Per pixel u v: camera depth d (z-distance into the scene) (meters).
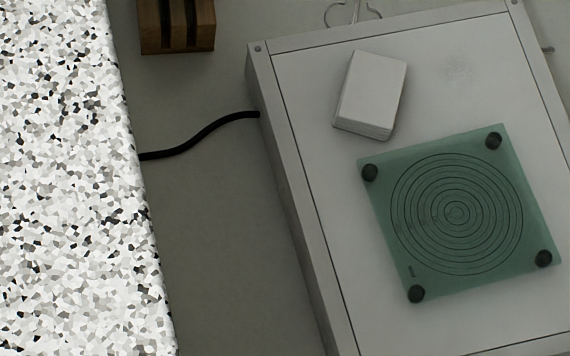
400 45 1.161
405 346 1.051
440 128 1.132
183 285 1.112
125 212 0.531
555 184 1.120
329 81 1.141
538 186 1.118
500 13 1.183
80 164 0.538
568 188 1.119
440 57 1.160
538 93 1.154
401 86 1.121
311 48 1.153
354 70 1.123
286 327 1.105
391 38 1.163
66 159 0.538
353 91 1.115
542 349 1.060
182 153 1.160
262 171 1.160
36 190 0.532
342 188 1.102
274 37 1.215
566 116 1.147
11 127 0.542
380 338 1.052
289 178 1.102
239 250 1.129
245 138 1.171
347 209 1.095
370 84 1.119
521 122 1.141
